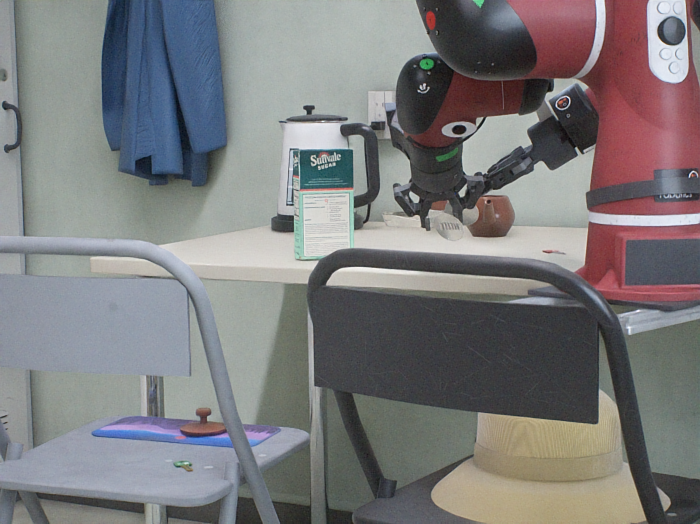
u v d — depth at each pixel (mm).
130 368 1687
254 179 2949
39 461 1917
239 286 2997
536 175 2666
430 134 1837
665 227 1545
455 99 1788
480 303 1445
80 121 3136
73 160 3157
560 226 2656
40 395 3282
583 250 2254
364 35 2794
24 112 3204
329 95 2845
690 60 1561
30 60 3179
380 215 2825
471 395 1462
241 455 1791
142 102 2884
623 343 1394
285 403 2980
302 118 2611
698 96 1586
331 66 2836
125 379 3164
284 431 2069
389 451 2880
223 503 1803
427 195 1987
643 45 1544
